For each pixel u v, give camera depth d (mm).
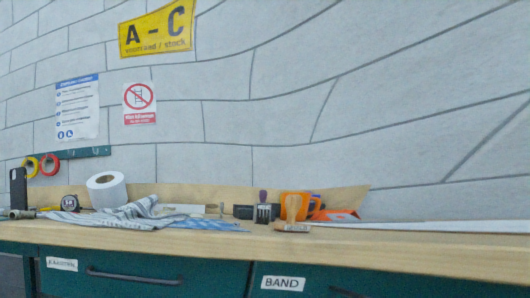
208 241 305
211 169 784
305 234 279
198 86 730
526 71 517
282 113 617
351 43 559
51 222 480
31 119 1092
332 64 569
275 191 647
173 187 829
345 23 561
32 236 440
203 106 743
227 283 333
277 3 597
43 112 1056
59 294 486
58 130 1035
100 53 871
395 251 212
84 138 987
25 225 446
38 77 1032
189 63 721
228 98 688
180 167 838
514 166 530
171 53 741
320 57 575
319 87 580
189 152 811
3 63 1114
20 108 1111
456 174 544
